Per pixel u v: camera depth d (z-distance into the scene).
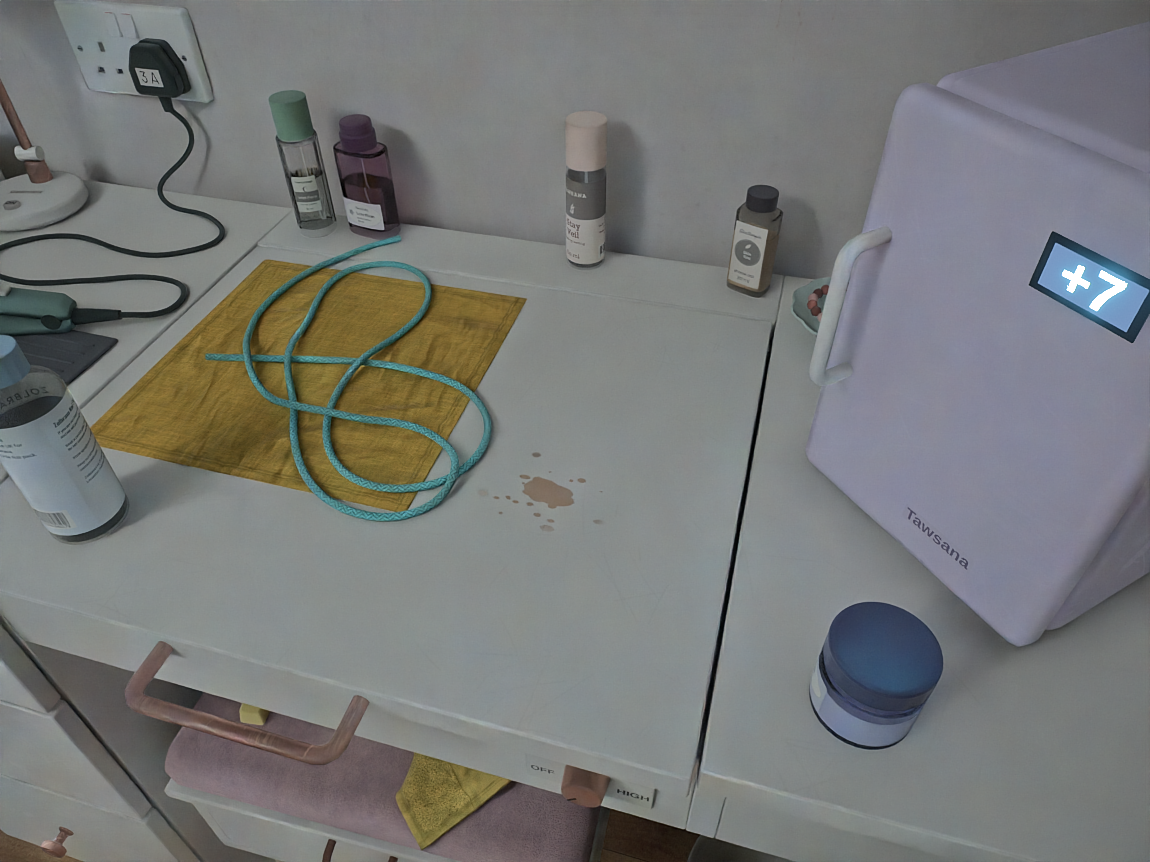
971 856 0.395
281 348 0.680
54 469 0.487
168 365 0.666
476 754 0.523
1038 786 0.408
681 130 0.710
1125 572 0.454
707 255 0.783
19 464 0.478
